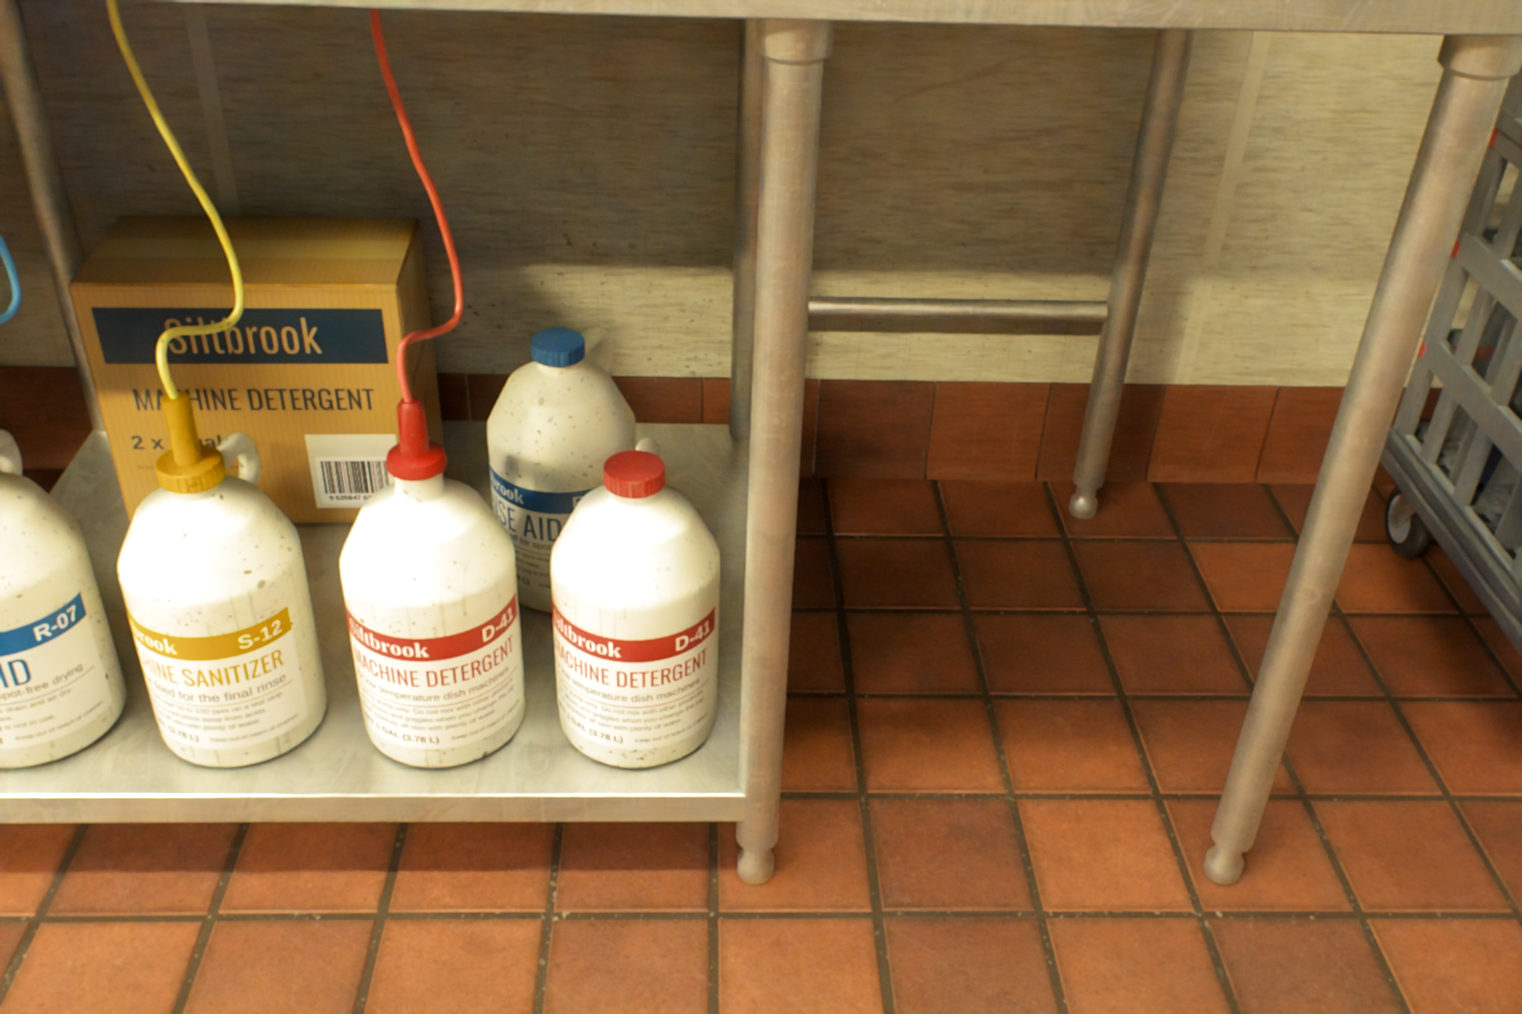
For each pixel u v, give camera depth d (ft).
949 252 5.944
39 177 5.273
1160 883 4.603
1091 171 5.766
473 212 5.778
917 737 5.121
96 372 4.975
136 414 5.078
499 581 4.116
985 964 4.316
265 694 4.211
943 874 4.600
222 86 5.462
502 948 4.302
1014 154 5.715
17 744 4.228
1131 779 4.984
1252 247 5.977
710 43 5.428
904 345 6.183
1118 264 5.647
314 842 4.620
